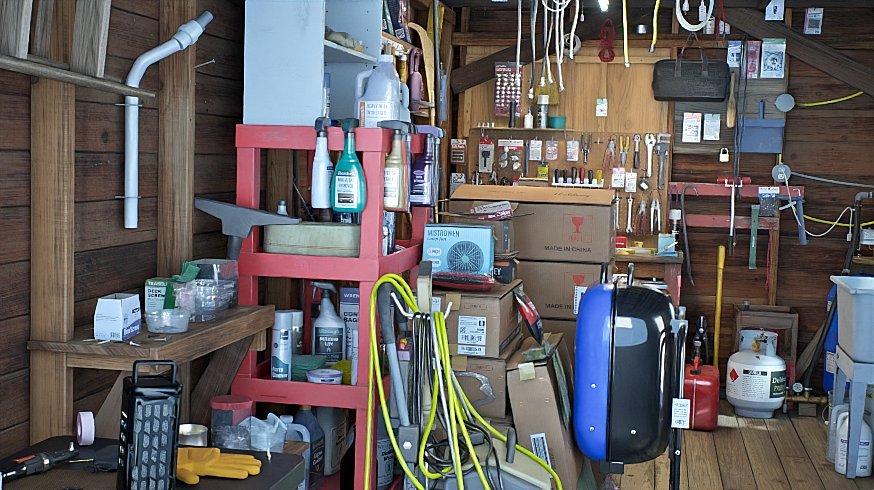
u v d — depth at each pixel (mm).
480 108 6969
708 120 6656
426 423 3303
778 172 6569
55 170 2514
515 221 4529
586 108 6840
